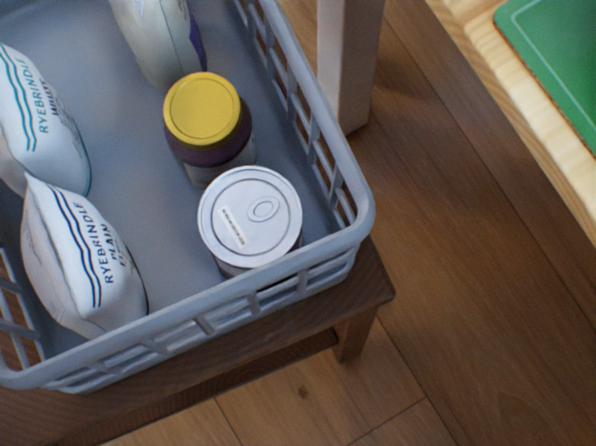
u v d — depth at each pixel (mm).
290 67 711
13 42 883
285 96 872
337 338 1078
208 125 745
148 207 845
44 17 888
